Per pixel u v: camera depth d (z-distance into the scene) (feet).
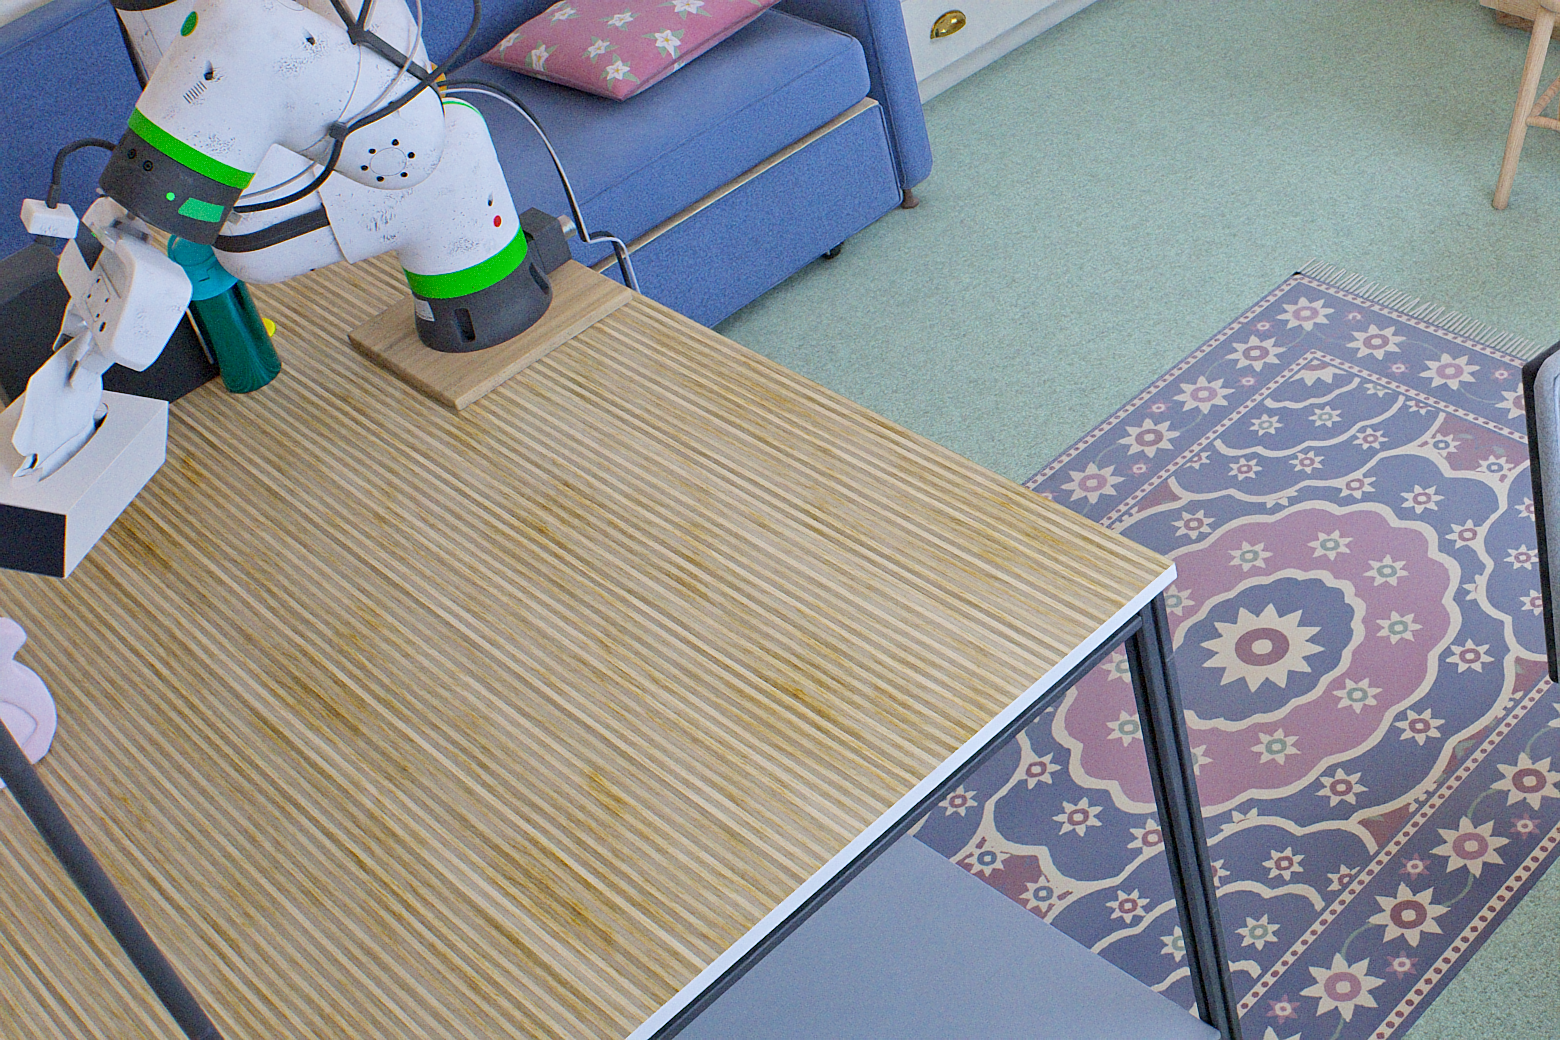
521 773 5.443
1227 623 10.042
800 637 5.809
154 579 6.140
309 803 5.379
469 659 5.796
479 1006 4.845
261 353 6.858
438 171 6.517
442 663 5.788
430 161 5.061
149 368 6.747
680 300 11.588
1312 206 12.886
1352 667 9.776
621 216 10.989
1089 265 12.507
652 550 6.129
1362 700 9.610
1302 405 11.318
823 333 12.114
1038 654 5.716
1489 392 11.330
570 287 7.182
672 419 6.626
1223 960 7.191
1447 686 9.653
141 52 5.814
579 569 6.078
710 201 11.550
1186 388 11.485
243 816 5.348
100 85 10.307
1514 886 8.738
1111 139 13.648
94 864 3.516
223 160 4.611
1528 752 9.315
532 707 5.636
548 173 10.945
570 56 11.432
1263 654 9.869
